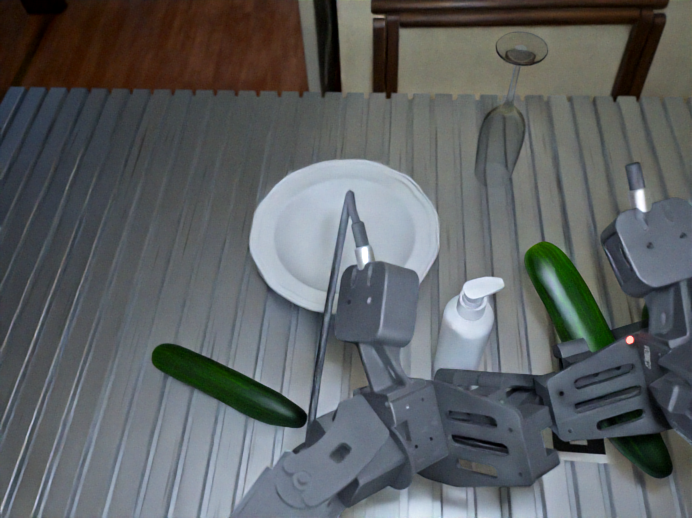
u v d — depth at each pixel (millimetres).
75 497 682
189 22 2373
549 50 1174
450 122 955
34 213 892
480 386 401
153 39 2325
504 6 1071
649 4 1058
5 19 2426
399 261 790
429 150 925
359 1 1103
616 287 785
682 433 338
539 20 1061
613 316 764
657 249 350
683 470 661
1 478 685
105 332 779
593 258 810
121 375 746
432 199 889
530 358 737
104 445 700
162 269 827
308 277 791
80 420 717
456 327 614
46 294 813
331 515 360
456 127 965
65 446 702
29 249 854
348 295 379
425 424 371
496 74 1225
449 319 619
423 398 372
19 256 860
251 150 939
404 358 757
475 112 965
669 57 1178
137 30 2358
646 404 392
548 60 1193
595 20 1057
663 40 1148
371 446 339
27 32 2377
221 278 830
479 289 581
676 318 359
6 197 907
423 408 371
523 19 1062
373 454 336
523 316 777
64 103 1030
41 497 678
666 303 358
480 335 614
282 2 2419
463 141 932
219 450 692
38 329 787
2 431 720
